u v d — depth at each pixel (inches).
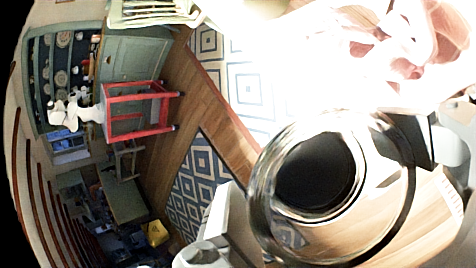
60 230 36.04
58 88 36.45
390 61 6.03
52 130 38.04
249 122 50.21
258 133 49.29
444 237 26.14
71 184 64.15
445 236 26.00
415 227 31.20
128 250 202.46
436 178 28.38
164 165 82.64
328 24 7.71
